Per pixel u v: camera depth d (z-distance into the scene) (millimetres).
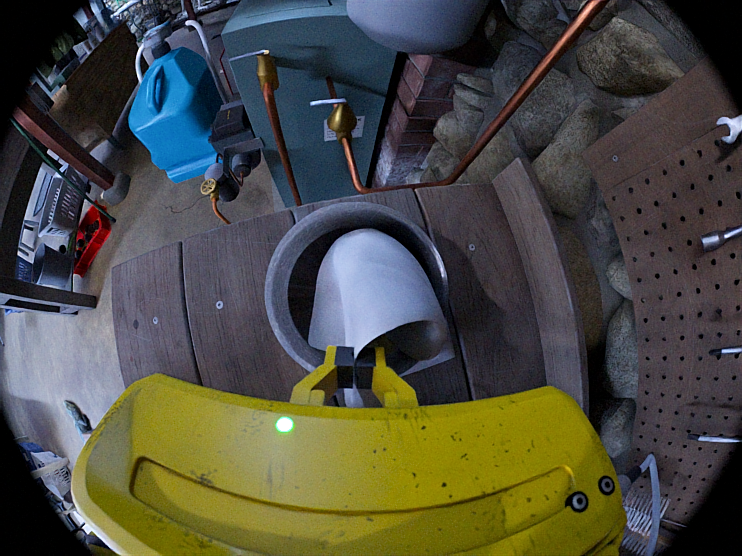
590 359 297
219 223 1025
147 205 953
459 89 409
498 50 289
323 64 396
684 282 96
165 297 182
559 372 212
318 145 695
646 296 148
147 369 162
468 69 394
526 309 248
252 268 206
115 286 168
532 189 212
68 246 604
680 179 80
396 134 659
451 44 205
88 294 756
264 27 252
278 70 374
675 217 98
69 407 471
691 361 80
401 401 85
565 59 191
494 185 270
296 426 63
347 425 66
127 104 1016
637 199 141
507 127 392
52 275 444
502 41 261
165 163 821
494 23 228
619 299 245
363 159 845
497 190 268
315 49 348
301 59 364
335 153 764
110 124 724
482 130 468
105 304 789
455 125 514
